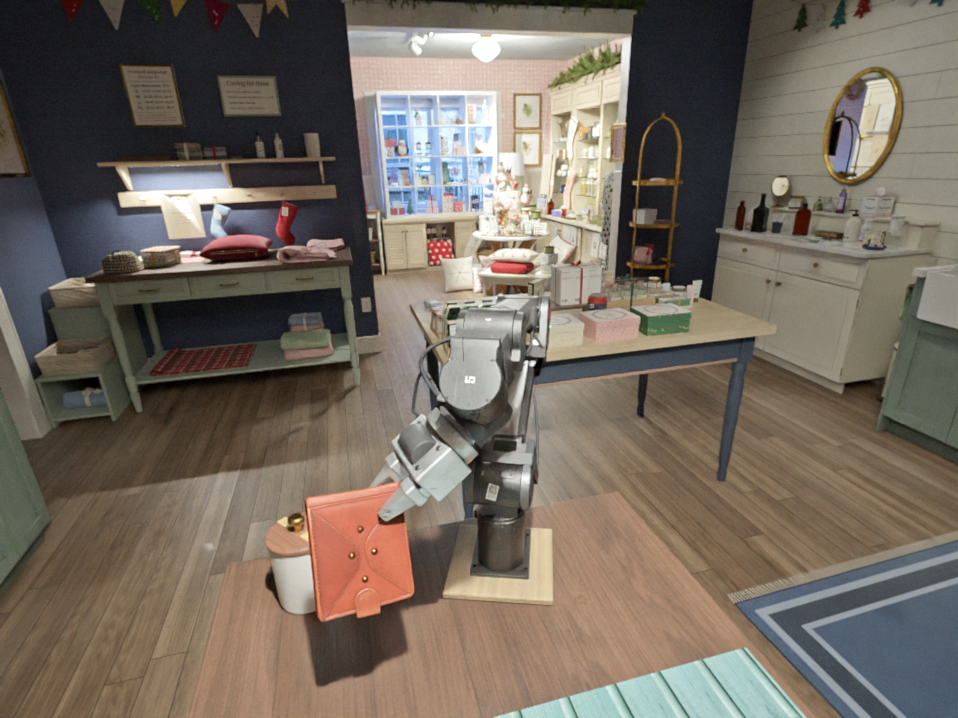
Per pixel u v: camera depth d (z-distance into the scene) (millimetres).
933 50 3012
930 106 3060
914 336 2690
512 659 607
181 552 2161
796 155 3979
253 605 691
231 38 3424
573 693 566
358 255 4094
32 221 3324
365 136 7111
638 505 2374
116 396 3364
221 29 3395
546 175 7488
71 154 3420
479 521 707
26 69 3220
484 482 677
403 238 7267
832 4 3563
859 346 3266
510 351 562
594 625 648
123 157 3364
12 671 1666
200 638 1764
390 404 3429
